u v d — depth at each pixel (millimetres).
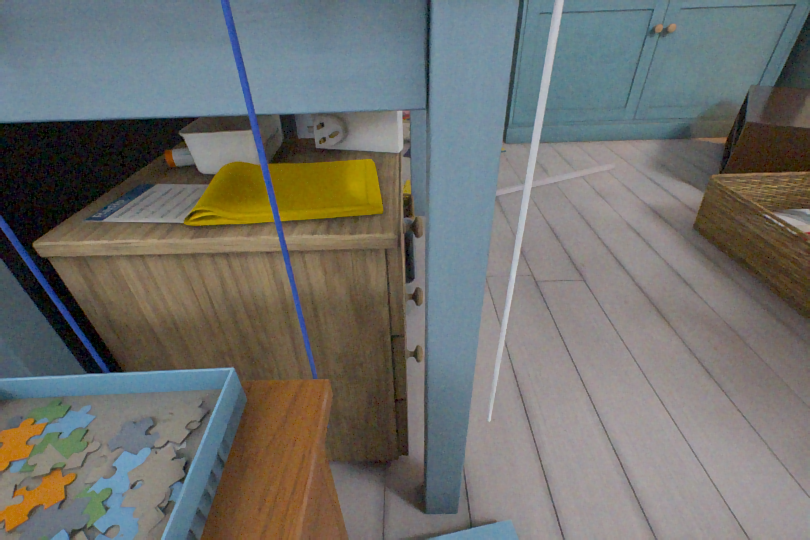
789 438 739
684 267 1194
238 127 662
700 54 1957
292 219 444
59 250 424
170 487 235
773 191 1320
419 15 258
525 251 1291
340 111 293
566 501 660
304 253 437
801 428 755
